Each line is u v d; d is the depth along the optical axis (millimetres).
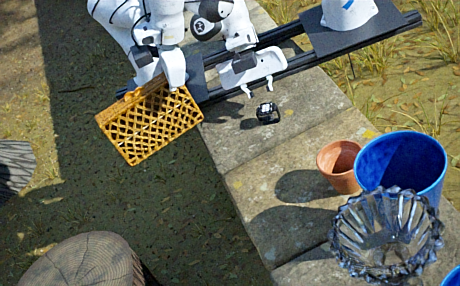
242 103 1825
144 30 1452
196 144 2914
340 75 2900
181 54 1482
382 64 2727
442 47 2778
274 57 1624
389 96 2670
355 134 1553
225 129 1762
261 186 1538
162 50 1506
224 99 1864
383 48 2760
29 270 2024
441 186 1089
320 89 1738
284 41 1990
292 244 1368
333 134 1582
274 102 1771
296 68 1827
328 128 1606
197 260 2377
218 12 1410
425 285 1177
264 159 1608
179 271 2367
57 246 2061
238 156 1654
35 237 2834
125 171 2894
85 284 1883
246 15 1625
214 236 2438
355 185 1387
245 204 1512
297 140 1615
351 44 1765
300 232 1384
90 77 3790
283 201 1473
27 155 3241
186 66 2009
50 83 3939
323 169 1394
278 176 1542
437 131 2398
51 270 1985
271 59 1628
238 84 1665
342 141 1408
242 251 2328
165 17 1412
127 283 1822
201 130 1801
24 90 3929
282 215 1441
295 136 1665
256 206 1494
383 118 2348
